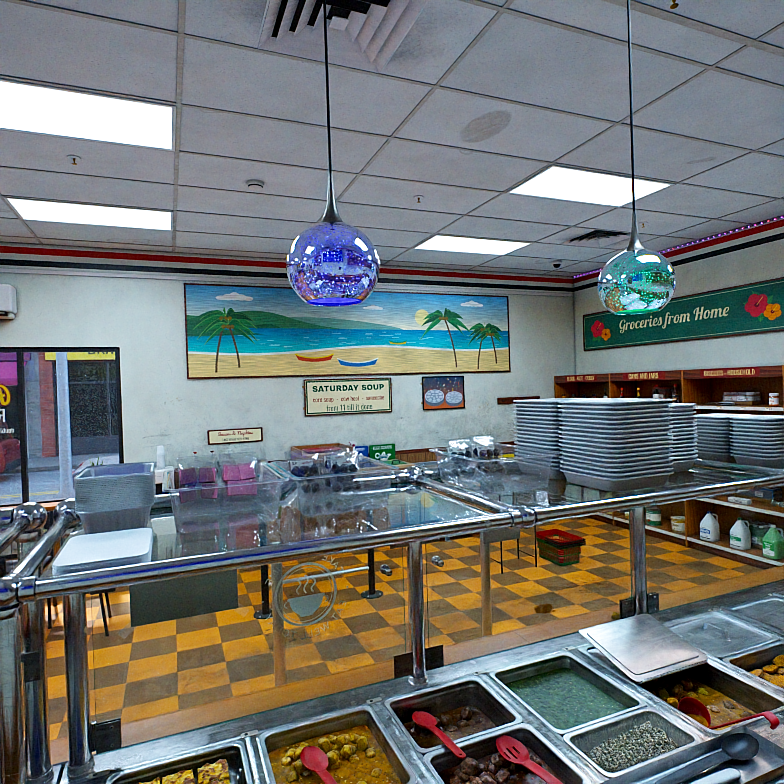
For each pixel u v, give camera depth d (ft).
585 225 17.785
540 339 25.655
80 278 18.395
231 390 20.274
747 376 17.136
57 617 15.001
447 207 15.554
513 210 16.013
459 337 23.940
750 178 14.016
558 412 5.341
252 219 16.076
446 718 5.284
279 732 4.906
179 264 19.589
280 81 8.944
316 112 9.981
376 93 9.396
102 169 12.190
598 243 20.179
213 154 11.600
